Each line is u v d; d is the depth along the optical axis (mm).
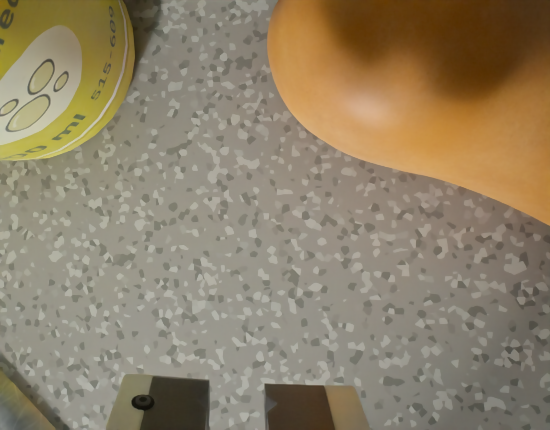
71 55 133
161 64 188
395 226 168
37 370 188
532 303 159
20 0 105
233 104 182
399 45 111
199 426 83
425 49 110
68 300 188
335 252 171
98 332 185
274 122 179
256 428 171
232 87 182
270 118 179
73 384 185
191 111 185
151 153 186
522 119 115
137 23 191
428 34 109
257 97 180
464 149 121
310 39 123
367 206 170
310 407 87
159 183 185
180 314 179
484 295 161
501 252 161
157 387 92
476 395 160
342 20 117
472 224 164
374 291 168
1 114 121
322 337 170
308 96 128
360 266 169
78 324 186
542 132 117
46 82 128
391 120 118
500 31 108
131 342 182
